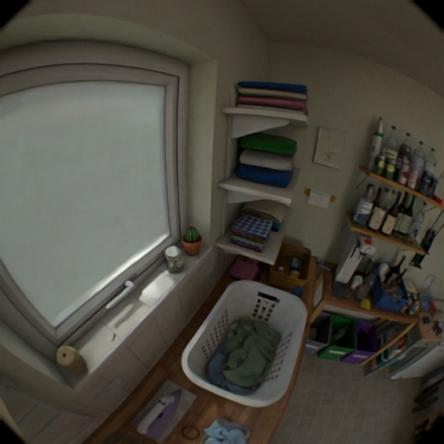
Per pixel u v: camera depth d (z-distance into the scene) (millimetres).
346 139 893
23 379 104
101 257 477
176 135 603
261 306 828
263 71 846
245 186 712
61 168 300
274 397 372
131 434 300
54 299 330
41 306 287
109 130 384
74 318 385
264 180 743
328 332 1310
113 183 457
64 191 324
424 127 543
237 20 430
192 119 609
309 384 1107
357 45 462
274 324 822
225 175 782
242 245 865
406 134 617
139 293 589
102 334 421
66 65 180
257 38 633
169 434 344
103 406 335
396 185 679
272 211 981
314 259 1342
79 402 241
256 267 1181
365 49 458
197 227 837
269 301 800
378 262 1085
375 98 673
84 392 271
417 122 565
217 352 671
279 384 432
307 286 1100
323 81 794
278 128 1013
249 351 642
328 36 505
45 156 252
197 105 574
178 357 684
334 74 732
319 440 544
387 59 421
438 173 596
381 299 838
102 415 318
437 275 794
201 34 338
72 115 273
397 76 489
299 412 870
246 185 723
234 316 865
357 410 695
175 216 751
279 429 750
